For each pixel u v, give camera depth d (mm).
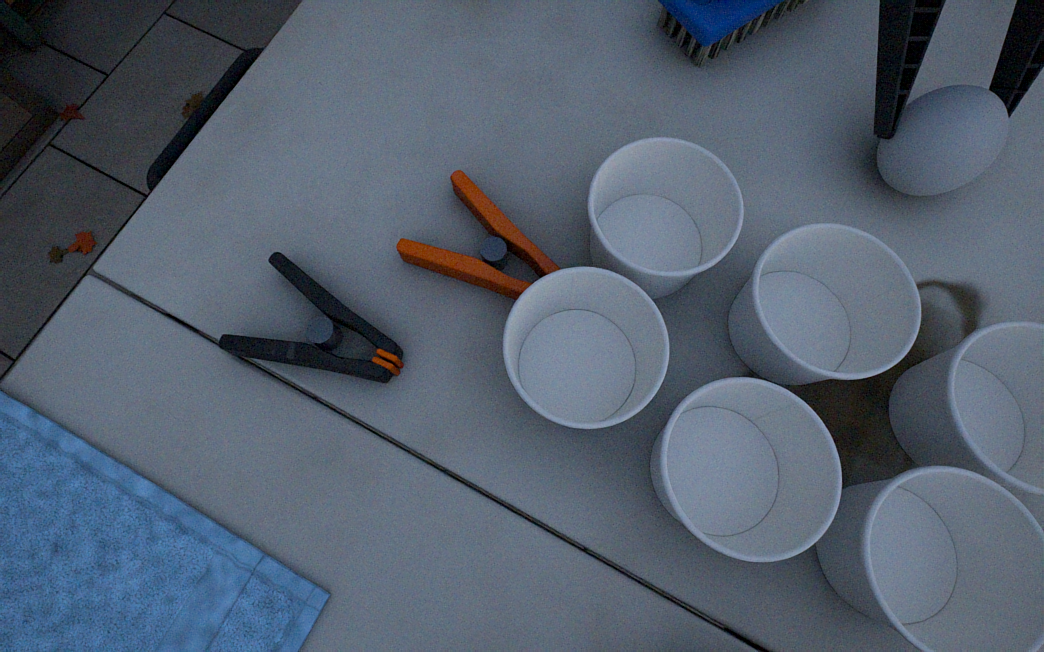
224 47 1348
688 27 381
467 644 305
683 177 345
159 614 309
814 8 421
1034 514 316
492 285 350
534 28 422
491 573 315
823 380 340
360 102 407
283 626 306
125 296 369
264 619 307
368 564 318
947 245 364
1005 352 313
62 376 354
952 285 355
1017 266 358
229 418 343
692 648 301
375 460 334
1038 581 258
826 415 334
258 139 400
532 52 416
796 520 282
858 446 329
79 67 1343
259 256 374
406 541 321
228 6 1385
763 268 339
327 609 312
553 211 378
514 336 311
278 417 343
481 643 305
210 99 436
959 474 266
